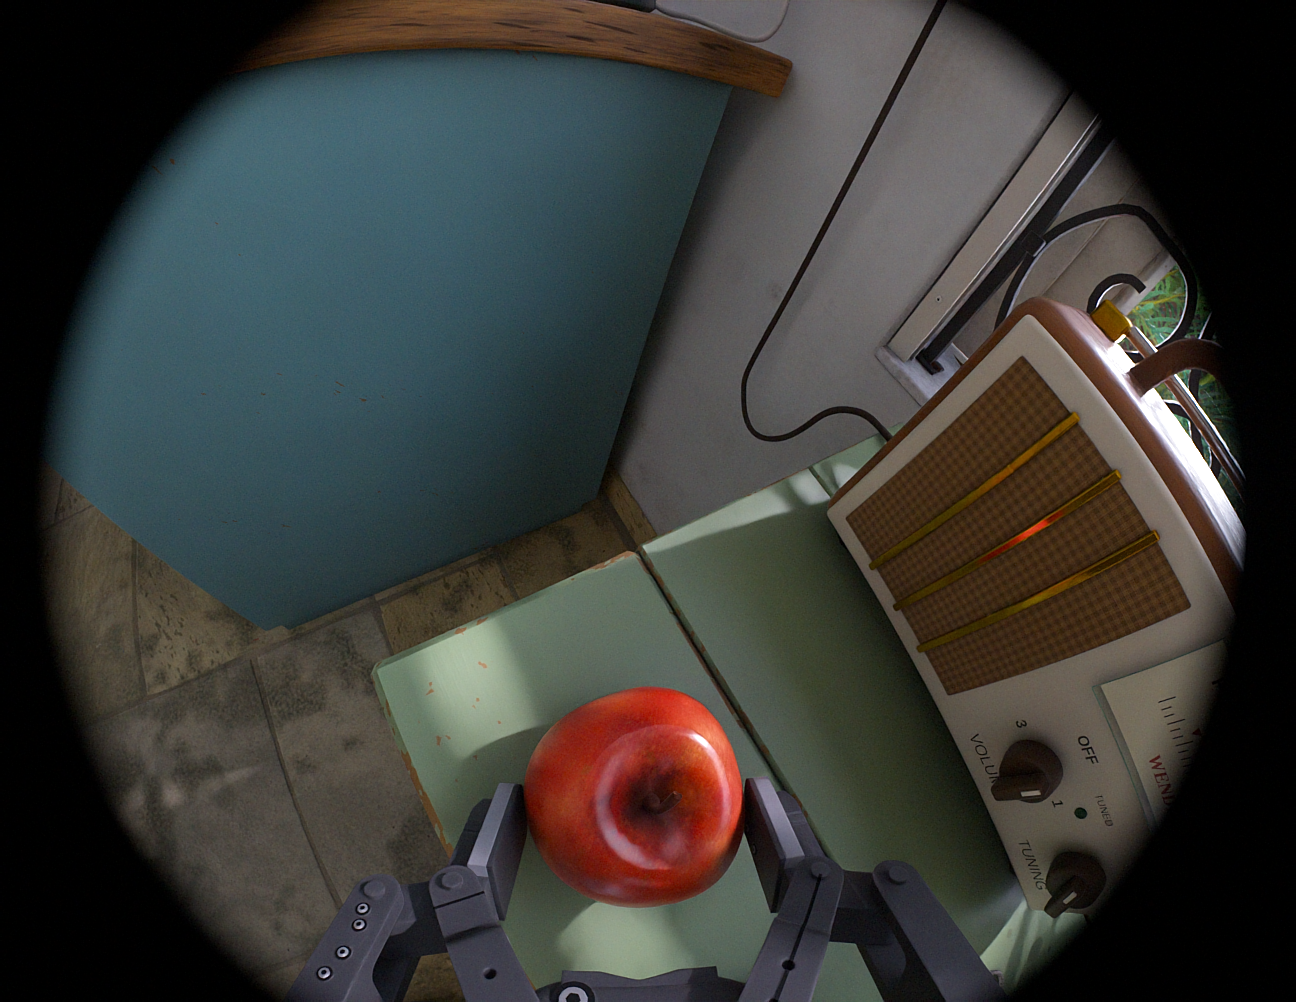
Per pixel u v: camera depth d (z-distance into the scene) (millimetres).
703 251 477
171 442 272
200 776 469
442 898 79
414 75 187
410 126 213
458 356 402
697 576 216
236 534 396
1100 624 116
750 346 475
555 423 581
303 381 320
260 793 493
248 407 302
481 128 239
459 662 169
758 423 509
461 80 204
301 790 517
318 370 322
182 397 253
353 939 63
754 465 540
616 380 573
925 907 69
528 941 122
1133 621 105
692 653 195
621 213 360
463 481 573
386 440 435
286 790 509
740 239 426
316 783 530
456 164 252
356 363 340
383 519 538
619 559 211
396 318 329
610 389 583
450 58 189
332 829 504
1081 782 124
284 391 315
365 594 681
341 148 200
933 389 326
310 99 165
